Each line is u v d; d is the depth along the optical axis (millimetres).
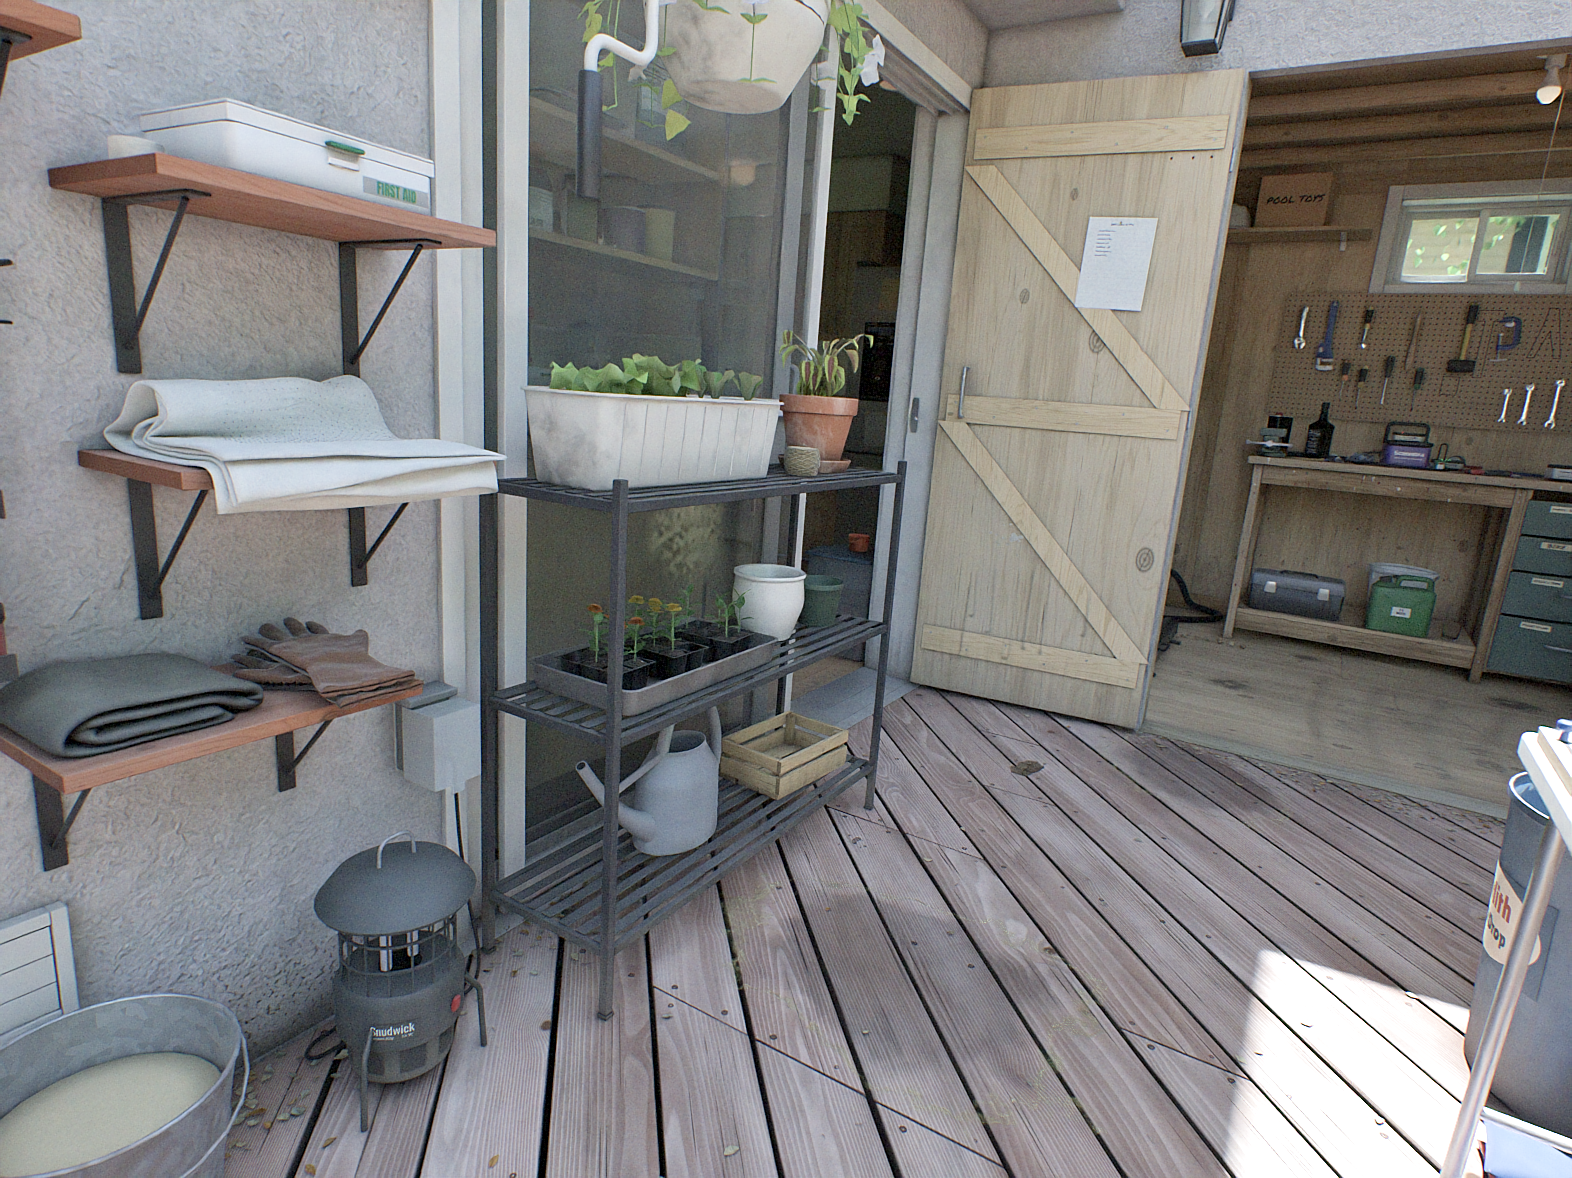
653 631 1720
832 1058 1428
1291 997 1664
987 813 2326
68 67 952
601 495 1338
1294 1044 1538
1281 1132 1344
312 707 1069
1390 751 2991
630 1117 1286
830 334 5580
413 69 1279
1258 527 4690
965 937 1778
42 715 899
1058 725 3014
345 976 1269
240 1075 1311
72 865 1087
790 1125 1292
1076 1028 1538
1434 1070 1500
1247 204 4579
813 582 2187
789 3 1297
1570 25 2204
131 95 1003
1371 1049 1538
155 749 928
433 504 1435
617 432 1352
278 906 1328
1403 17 2371
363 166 1026
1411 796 2630
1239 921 1905
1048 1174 1241
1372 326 4355
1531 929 1075
